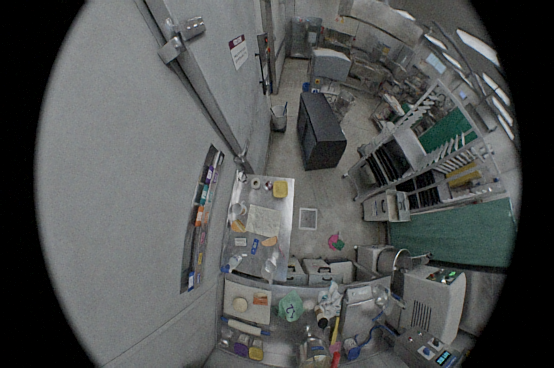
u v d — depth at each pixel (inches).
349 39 114.20
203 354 9.58
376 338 12.94
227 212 30.93
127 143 5.32
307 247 58.10
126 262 4.24
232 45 16.13
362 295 19.52
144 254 6.76
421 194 30.40
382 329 12.62
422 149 26.35
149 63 5.17
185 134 14.10
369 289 20.12
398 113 55.81
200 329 12.21
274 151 82.40
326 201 66.88
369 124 90.02
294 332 19.32
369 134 85.06
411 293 13.25
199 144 17.90
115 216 4.06
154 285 6.87
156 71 6.43
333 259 50.31
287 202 33.77
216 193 25.21
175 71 9.07
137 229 6.47
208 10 7.24
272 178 36.87
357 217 61.05
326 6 79.61
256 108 40.43
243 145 32.70
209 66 12.51
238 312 21.96
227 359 11.87
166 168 11.20
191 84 12.52
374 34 86.98
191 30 6.50
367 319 15.33
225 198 29.85
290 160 78.85
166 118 9.98
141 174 7.40
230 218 31.77
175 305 9.02
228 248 29.49
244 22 17.01
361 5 30.17
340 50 137.99
